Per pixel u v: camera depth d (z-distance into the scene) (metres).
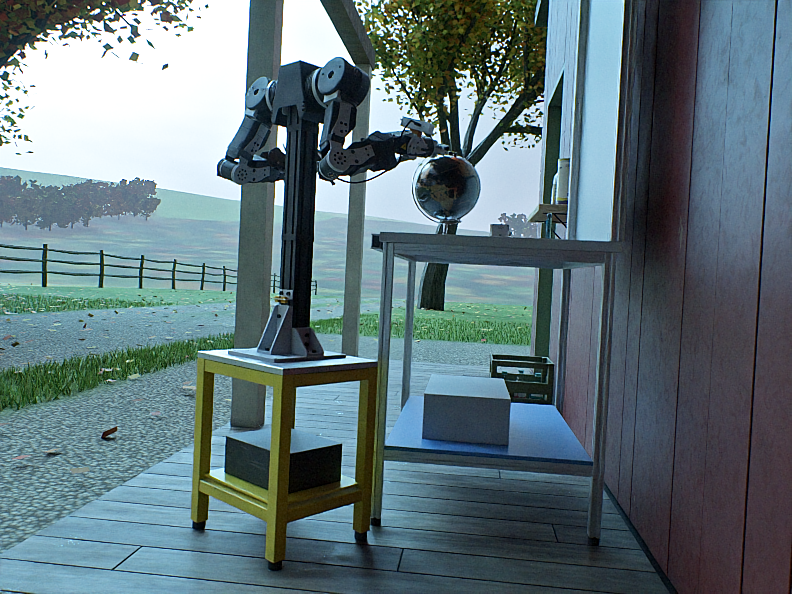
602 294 1.822
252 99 1.867
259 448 1.712
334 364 1.679
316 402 3.675
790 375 1.040
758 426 1.144
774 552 1.062
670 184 1.742
